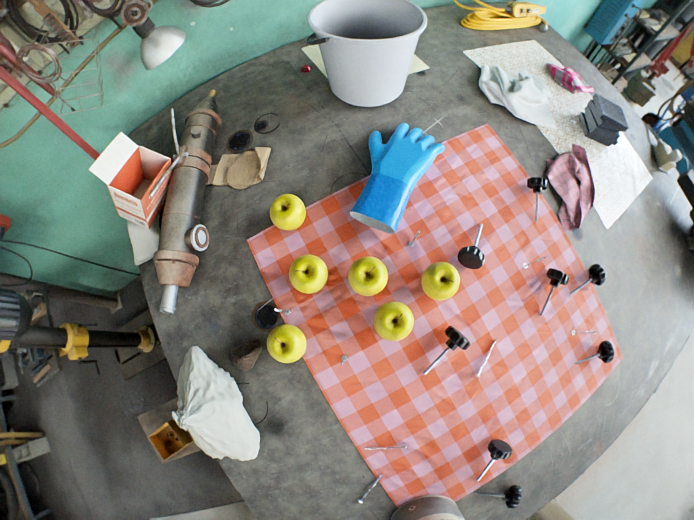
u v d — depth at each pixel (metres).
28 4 0.912
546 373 0.523
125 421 1.344
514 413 0.505
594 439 0.462
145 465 1.262
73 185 0.748
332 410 0.530
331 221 0.628
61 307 1.559
